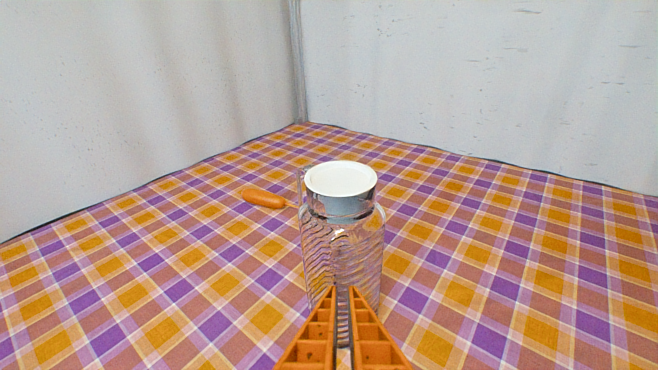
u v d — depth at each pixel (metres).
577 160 0.736
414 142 1.000
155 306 0.473
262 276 0.517
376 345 0.100
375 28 0.923
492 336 0.404
